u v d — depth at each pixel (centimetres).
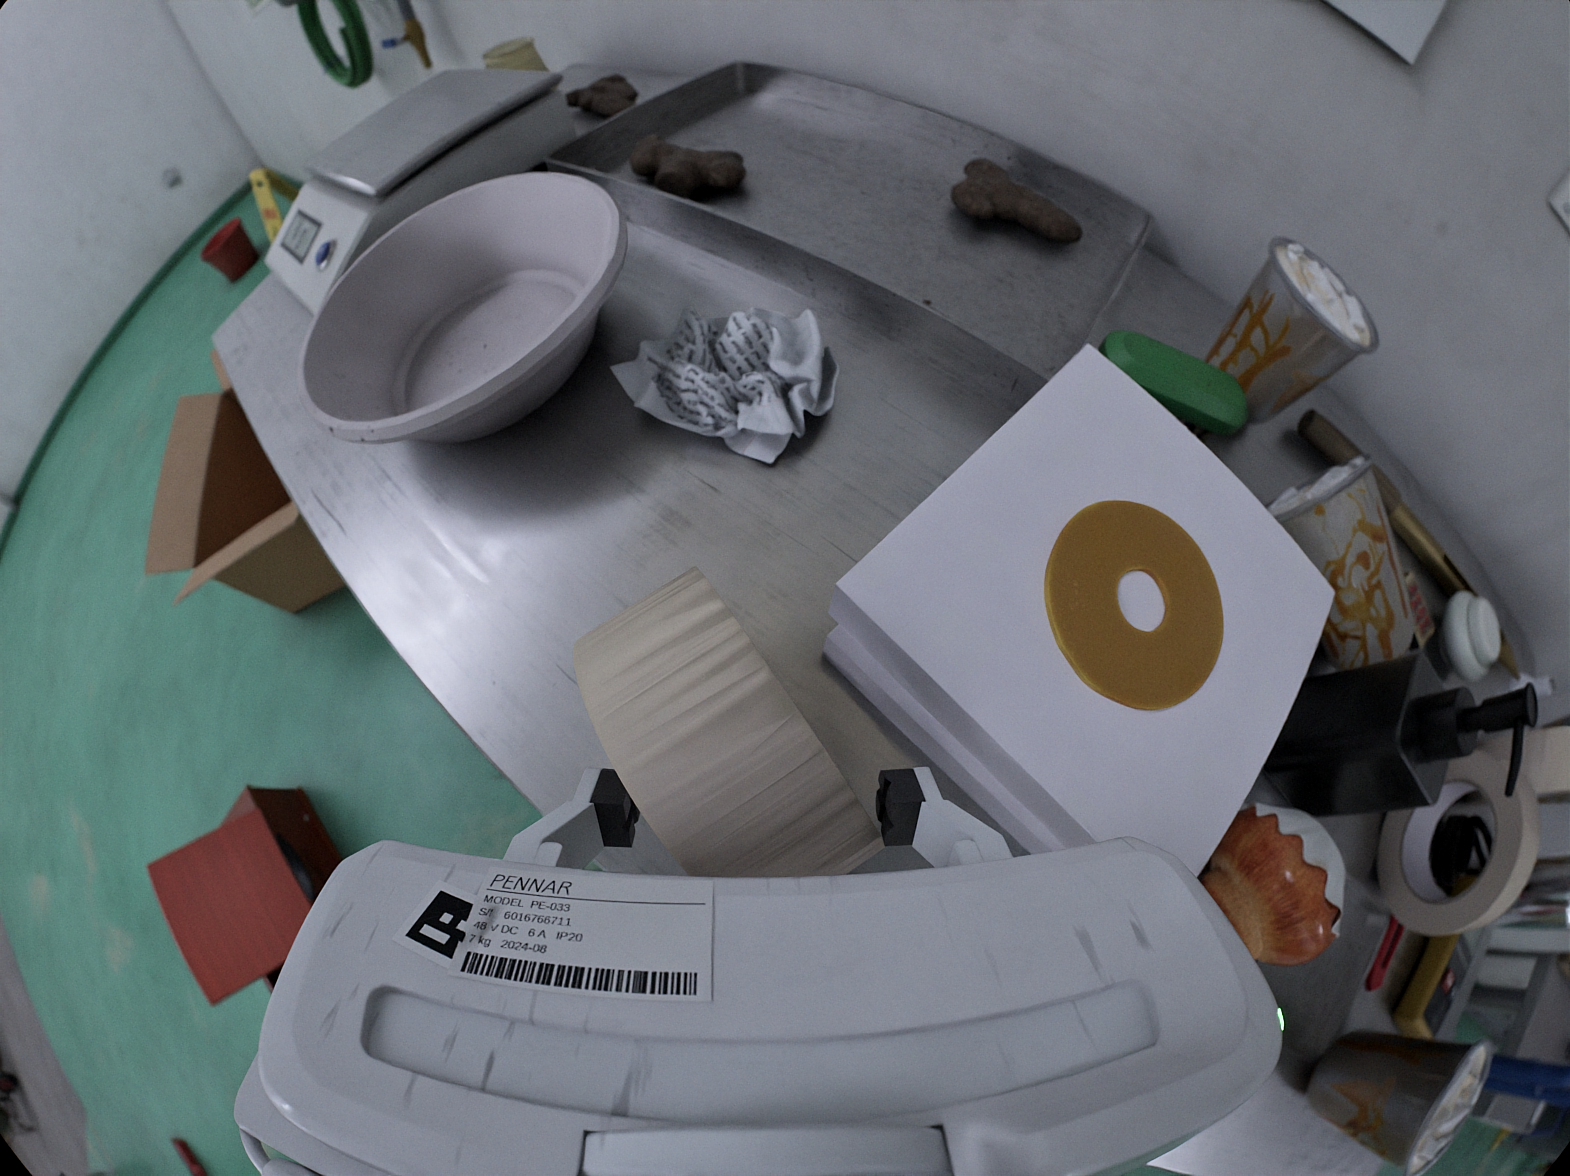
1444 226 15.6
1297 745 20.4
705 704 13.5
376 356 30.4
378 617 26.7
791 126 42.4
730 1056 6.7
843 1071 6.5
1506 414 18.9
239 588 94.7
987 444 20.9
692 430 28.7
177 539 79.5
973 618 18.5
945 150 41.2
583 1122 5.1
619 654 15.0
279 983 5.6
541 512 28.8
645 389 31.2
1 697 93.3
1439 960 14.3
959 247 35.7
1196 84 23.5
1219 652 17.8
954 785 23.9
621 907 9.3
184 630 112.9
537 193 30.3
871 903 9.7
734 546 28.0
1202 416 26.6
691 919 9.2
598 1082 6.0
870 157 40.2
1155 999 6.7
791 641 26.3
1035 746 16.9
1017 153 37.2
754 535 28.2
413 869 9.2
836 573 27.5
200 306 175.5
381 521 28.8
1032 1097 5.4
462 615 26.8
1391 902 17.2
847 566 27.6
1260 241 30.1
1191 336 34.0
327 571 109.2
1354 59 12.5
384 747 104.5
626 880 10.0
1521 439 18.3
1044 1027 6.9
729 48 44.6
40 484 144.8
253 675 109.0
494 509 28.9
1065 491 20.2
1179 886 8.9
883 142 41.4
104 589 117.8
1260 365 25.2
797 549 27.9
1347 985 16.5
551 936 8.4
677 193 36.8
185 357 160.4
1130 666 17.5
